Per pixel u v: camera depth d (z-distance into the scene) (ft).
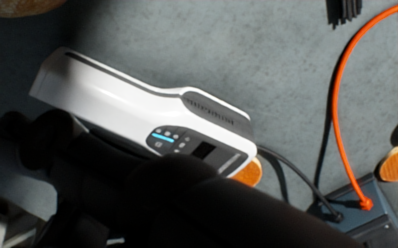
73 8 0.999
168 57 1.138
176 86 1.218
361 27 1.076
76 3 0.988
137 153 0.222
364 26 1.061
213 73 1.188
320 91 1.258
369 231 1.462
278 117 1.337
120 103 1.008
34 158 0.221
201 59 1.148
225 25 1.067
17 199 1.641
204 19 1.050
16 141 0.242
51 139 0.222
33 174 0.240
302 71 1.194
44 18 1.012
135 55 1.126
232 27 1.072
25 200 1.647
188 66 1.165
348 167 1.417
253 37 1.099
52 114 0.237
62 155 0.211
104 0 0.989
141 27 1.059
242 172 1.513
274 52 1.139
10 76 1.148
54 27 1.036
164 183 0.174
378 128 1.406
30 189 1.586
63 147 0.217
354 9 0.991
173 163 0.182
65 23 1.030
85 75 0.969
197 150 1.170
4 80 1.157
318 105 1.304
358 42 1.116
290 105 1.298
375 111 1.338
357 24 1.069
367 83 1.238
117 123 1.053
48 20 1.018
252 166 1.491
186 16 1.041
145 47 1.108
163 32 1.075
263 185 1.625
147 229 0.167
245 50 1.131
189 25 1.062
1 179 1.531
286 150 1.467
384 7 1.024
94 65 1.011
